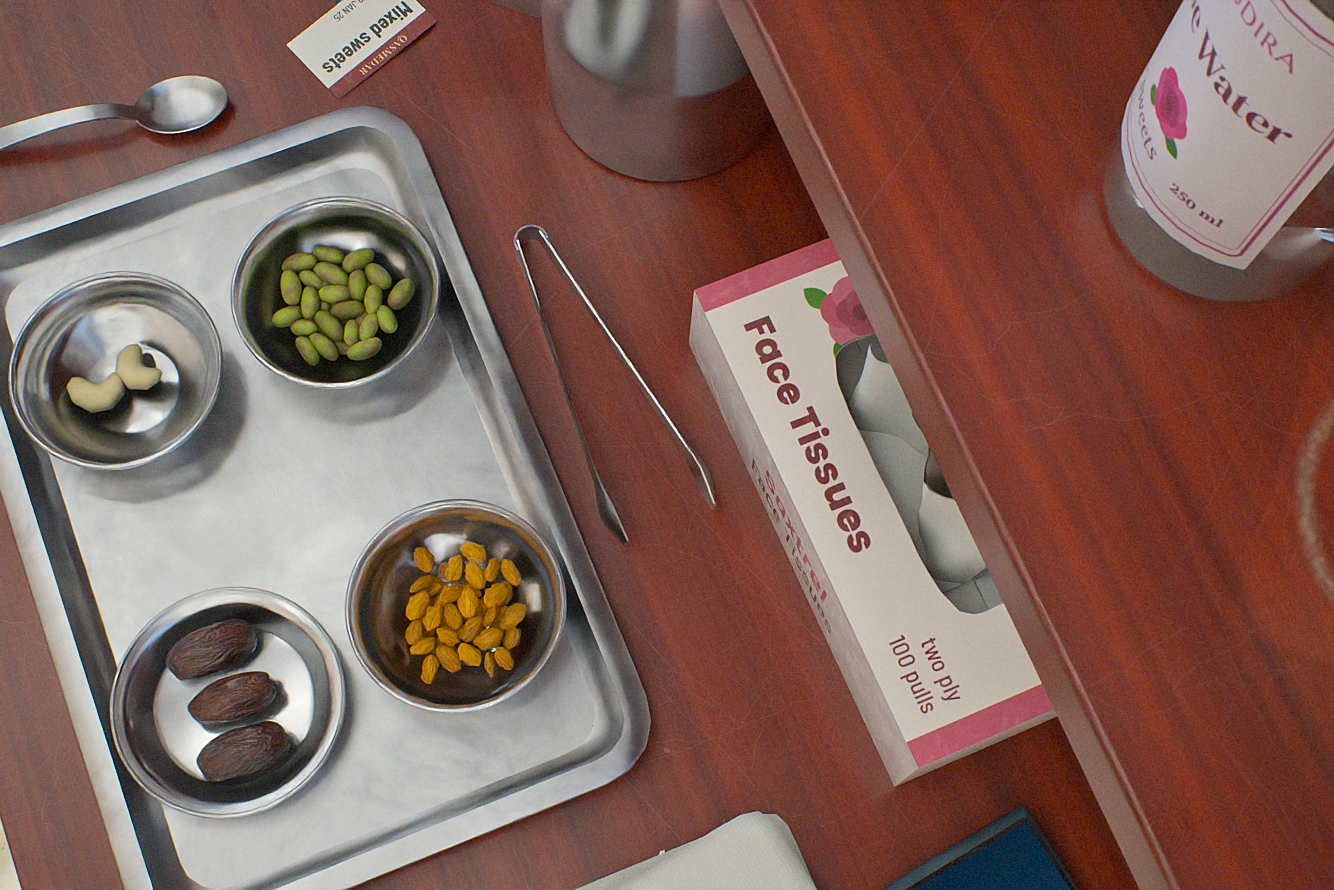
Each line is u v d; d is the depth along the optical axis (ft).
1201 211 1.129
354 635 2.291
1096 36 1.303
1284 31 0.948
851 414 2.350
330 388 2.391
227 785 2.307
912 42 1.298
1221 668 1.161
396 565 2.376
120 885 2.281
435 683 2.336
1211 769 1.141
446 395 2.490
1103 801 1.186
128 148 2.598
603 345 2.521
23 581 2.399
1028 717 2.173
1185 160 1.104
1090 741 1.165
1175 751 1.144
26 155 2.591
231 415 2.474
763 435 2.276
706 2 2.194
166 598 2.393
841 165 1.266
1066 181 1.266
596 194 2.592
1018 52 1.297
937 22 1.303
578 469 2.464
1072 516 1.190
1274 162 1.042
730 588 2.417
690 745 2.351
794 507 2.258
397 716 2.351
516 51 2.661
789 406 2.289
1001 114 1.281
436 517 2.361
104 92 2.625
